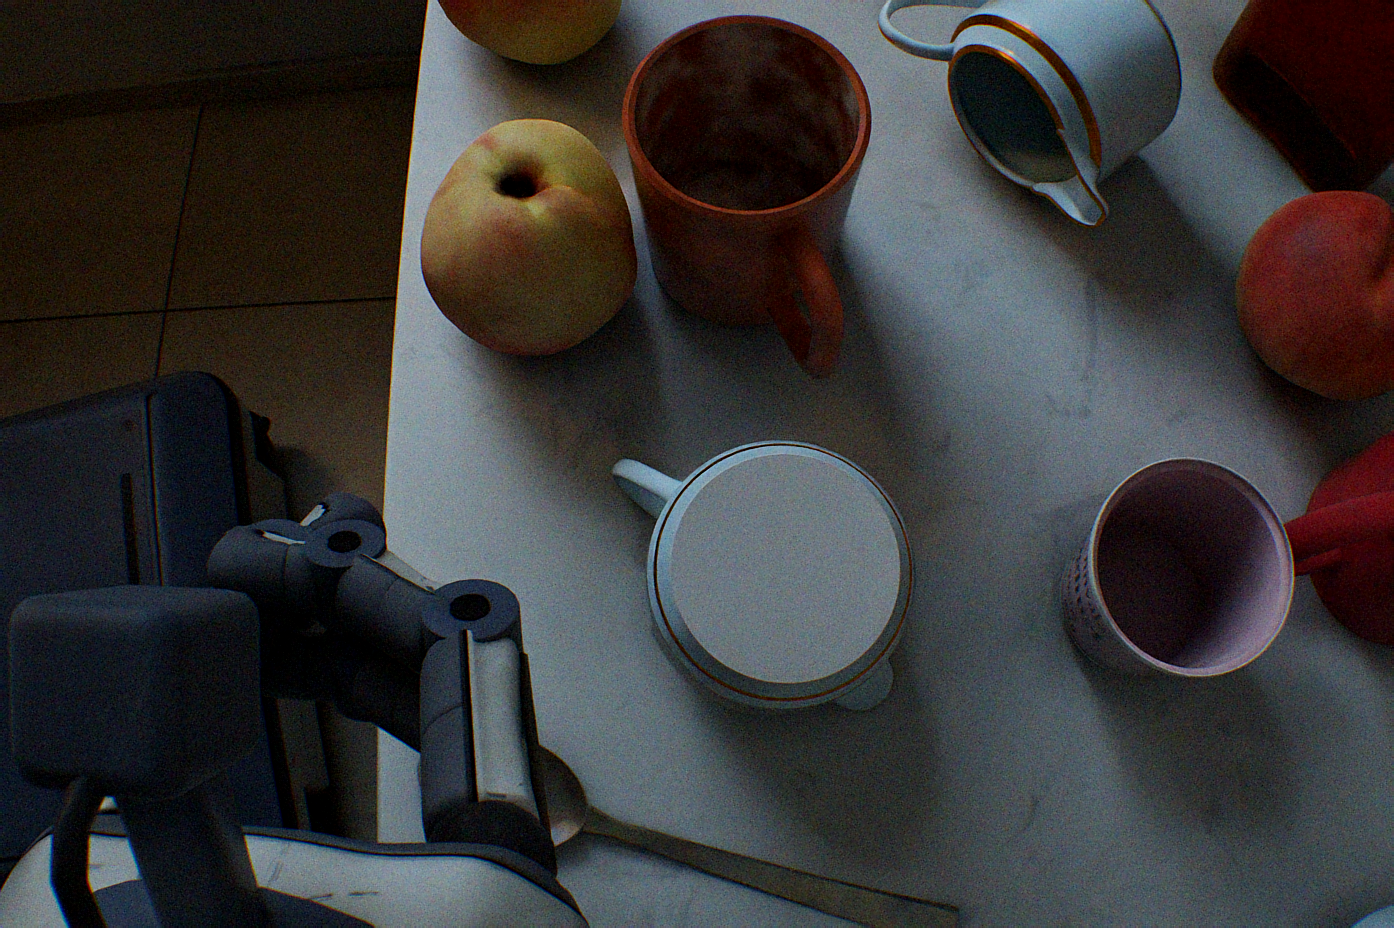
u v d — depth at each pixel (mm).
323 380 1217
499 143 389
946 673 403
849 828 384
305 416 1203
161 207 1283
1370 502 340
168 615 91
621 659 401
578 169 388
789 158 446
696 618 333
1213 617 397
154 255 1262
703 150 444
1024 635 408
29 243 1263
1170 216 468
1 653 848
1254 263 412
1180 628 408
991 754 394
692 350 440
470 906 133
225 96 1322
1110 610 410
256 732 110
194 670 94
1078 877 380
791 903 375
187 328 1232
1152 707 400
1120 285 456
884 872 379
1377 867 381
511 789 159
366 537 211
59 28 1169
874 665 339
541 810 164
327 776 1020
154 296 1244
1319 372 399
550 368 436
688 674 346
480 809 154
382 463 1189
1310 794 390
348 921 125
